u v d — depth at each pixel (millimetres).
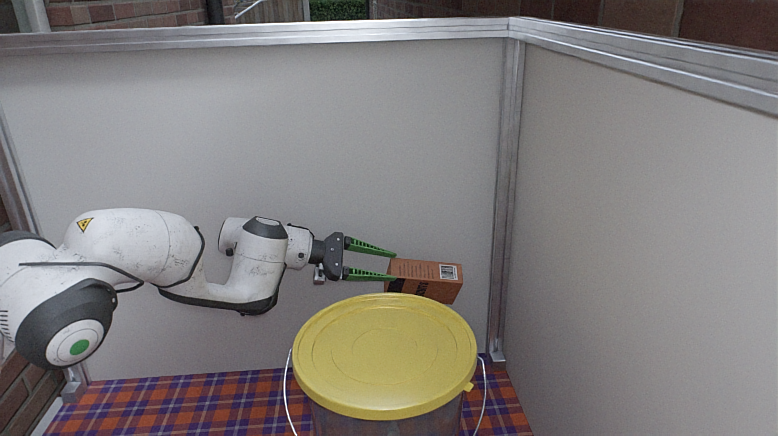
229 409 1277
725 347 534
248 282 953
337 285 1325
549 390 1061
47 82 1071
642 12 768
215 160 1168
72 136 1120
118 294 1283
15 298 610
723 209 526
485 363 1411
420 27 1061
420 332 941
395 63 1116
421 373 841
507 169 1203
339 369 855
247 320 1344
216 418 1251
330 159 1190
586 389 881
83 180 1161
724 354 536
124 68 1073
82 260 663
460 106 1166
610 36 656
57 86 1076
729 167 514
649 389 683
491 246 1309
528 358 1187
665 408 648
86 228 668
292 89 1120
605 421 816
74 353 621
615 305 765
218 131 1143
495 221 1257
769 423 478
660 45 551
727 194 519
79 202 1180
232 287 950
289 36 1047
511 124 1160
